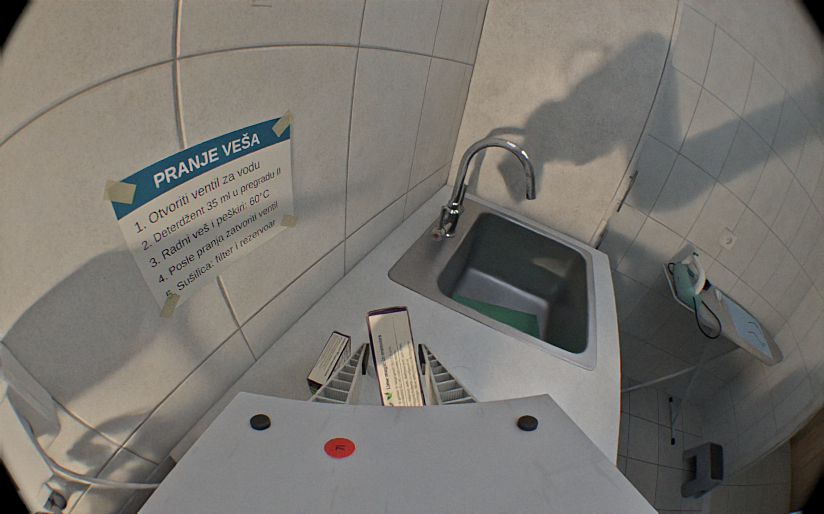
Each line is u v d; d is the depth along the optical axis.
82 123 0.083
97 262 0.131
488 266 0.996
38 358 0.066
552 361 0.487
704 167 0.761
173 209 0.194
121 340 0.165
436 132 0.710
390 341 0.170
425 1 0.378
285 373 0.391
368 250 0.639
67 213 0.093
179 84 0.148
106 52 0.073
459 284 0.954
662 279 1.101
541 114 0.729
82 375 0.116
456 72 0.649
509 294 0.963
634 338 1.333
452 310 0.553
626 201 1.042
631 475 0.944
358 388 0.143
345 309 0.511
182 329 0.243
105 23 0.057
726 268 0.862
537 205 0.885
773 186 0.536
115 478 0.131
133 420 0.179
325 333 0.463
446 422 0.073
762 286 0.734
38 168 0.056
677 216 0.933
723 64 0.478
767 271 0.690
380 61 0.373
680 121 0.741
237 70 0.192
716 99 0.585
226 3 0.139
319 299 0.521
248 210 0.285
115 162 0.124
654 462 0.979
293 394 0.368
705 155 0.735
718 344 1.024
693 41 0.518
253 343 0.377
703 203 0.830
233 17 0.154
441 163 0.858
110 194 0.128
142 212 0.164
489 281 0.996
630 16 0.436
